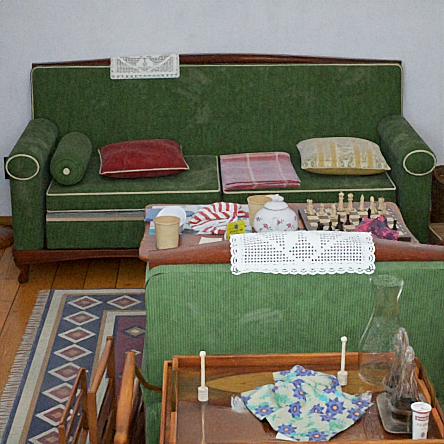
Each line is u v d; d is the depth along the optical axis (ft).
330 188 15.545
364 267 8.144
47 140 16.256
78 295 15.379
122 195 15.449
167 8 17.430
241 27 17.564
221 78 17.201
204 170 16.363
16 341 13.973
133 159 15.721
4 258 16.900
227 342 8.437
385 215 13.252
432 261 8.242
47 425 11.835
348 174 15.900
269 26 17.574
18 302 15.211
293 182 15.588
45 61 17.645
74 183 15.580
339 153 15.908
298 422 6.971
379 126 17.268
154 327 8.345
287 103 17.274
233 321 8.339
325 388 7.250
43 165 15.932
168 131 17.267
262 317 8.328
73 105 17.202
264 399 7.241
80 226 15.576
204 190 15.480
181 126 17.264
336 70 17.272
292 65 17.294
